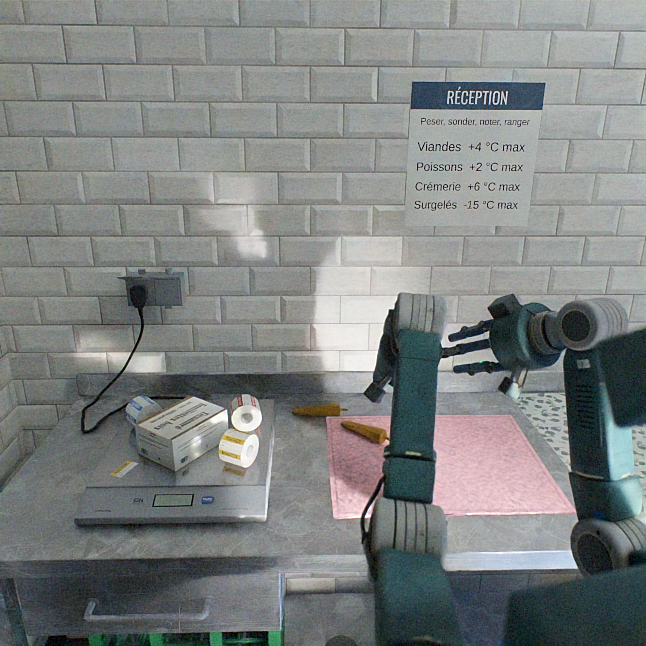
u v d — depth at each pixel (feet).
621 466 2.476
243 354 4.816
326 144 4.252
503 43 4.052
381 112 4.186
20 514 3.390
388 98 4.154
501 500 3.519
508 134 4.260
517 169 4.350
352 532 3.260
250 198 4.371
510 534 3.252
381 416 4.501
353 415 4.541
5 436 4.711
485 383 4.907
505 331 2.779
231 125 4.186
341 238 4.500
